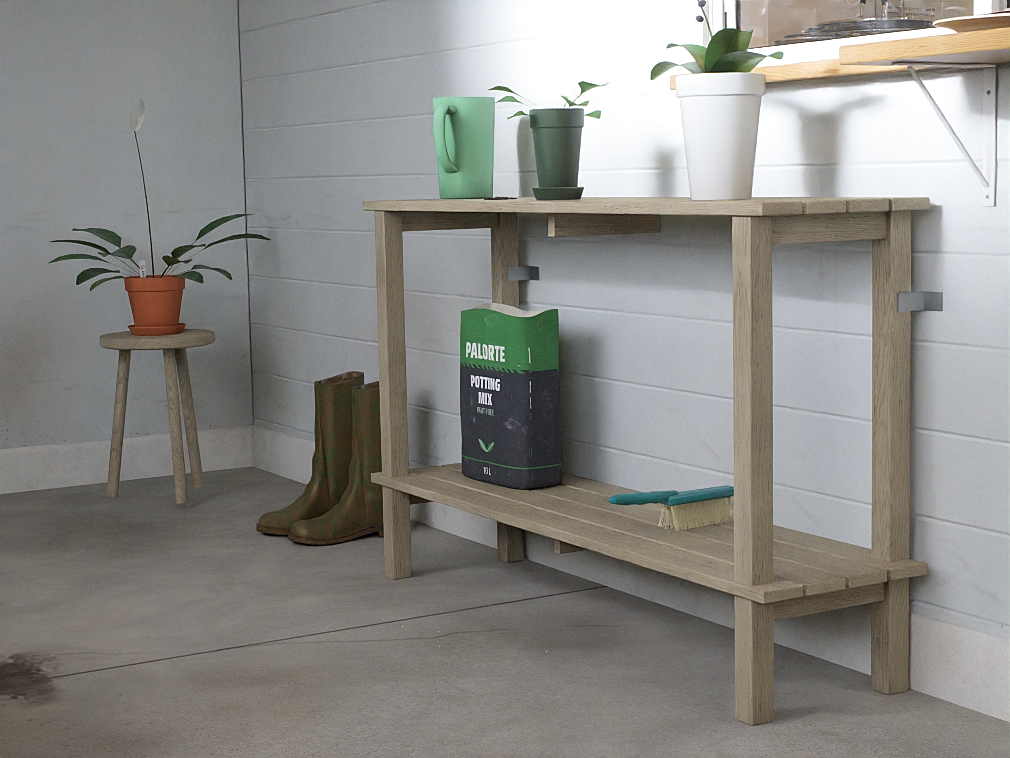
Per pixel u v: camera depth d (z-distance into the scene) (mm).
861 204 2648
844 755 2538
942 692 2793
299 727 2722
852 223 2706
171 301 4577
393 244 3634
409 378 4340
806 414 3053
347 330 4624
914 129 2774
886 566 2764
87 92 4885
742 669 2688
